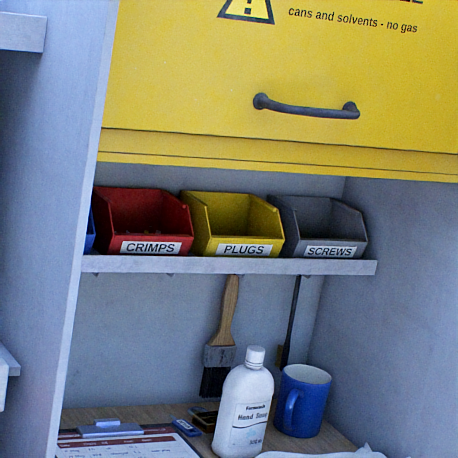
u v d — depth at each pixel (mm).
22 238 1370
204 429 1794
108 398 1823
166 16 1285
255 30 1339
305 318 1933
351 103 1430
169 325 1821
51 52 1280
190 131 1353
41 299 1315
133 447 1698
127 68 1289
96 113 1179
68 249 1240
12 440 1411
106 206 1600
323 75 1402
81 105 1204
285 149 1436
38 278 1323
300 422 1820
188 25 1300
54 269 1278
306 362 1969
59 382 1281
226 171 1760
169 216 1701
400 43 1432
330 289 1903
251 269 1692
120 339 1792
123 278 1753
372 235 1800
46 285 1300
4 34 1276
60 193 1259
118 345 1794
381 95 1449
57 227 1268
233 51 1337
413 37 1437
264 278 1866
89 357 1780
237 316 1871
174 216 1687
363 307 1823
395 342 1752
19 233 1379
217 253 1675
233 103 1363
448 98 1496
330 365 1906
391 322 1760
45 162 1299
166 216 1710
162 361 1841
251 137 1392
